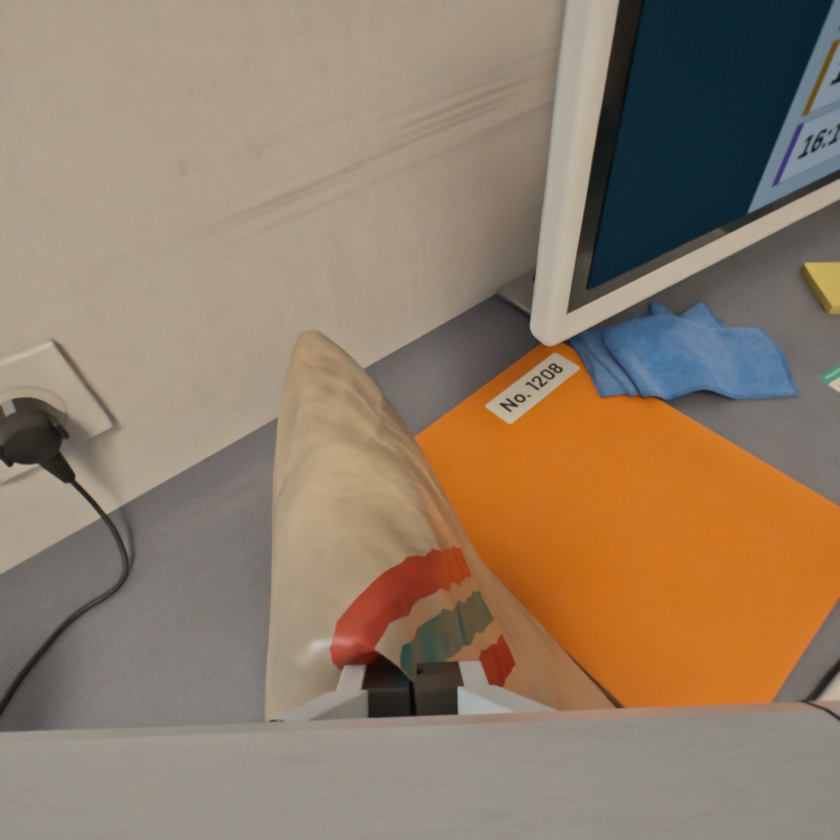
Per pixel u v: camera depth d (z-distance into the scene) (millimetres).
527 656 225
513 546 416
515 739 70
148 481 474
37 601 416
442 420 501
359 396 254
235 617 399
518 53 458
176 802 59
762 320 571
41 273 333
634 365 511
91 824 55
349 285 488
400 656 117
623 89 150
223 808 57
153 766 66
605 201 174
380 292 517
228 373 461
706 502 430
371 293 510
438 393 531
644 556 404
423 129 443
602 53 139
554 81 501
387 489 187
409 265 520
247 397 489
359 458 201
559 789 59
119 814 57
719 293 603
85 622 403
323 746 69
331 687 133
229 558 430
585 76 143
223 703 362
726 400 504
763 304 587
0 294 326
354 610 127
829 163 238
